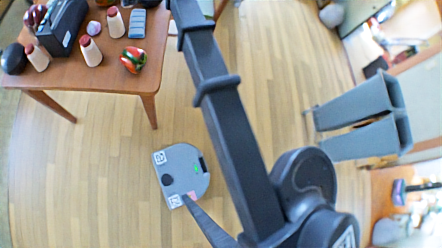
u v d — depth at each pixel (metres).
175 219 1.098
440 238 0.859
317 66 1.914
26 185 0.778
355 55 2.420
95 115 1.084
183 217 1.117
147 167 1.125
